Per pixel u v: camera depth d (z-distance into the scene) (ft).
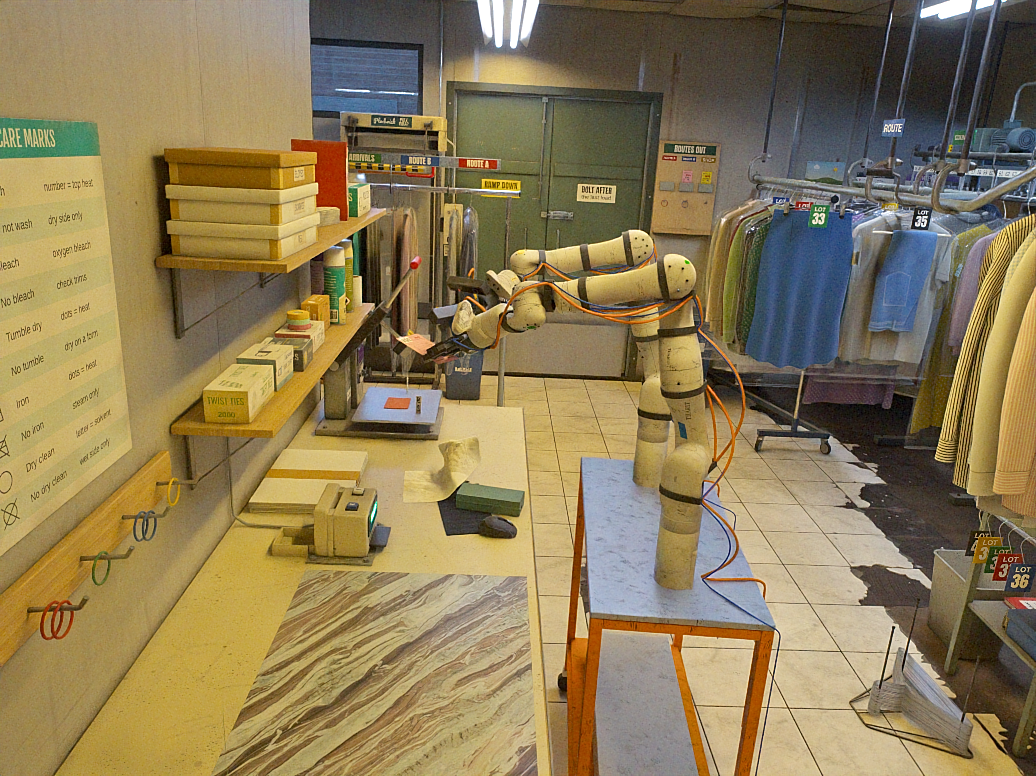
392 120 17.501
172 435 5.037
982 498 6.304
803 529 13.160
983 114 19.084
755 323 12.069
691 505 5.522
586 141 19.409
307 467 7.166
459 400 18.797
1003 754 8.327
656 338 7.126
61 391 3.691
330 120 18.872
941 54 18.758
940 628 10.256
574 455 15.798
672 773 6.463
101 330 4.042
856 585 11.502
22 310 3.360
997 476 5.965
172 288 4.942
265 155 4.592
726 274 12.876
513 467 7.656
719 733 8.410
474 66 18.578
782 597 11.083
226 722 4.166
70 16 3.661
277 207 4.681
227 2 5.702
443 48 18.446
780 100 18.986
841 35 18.574
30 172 3.376
